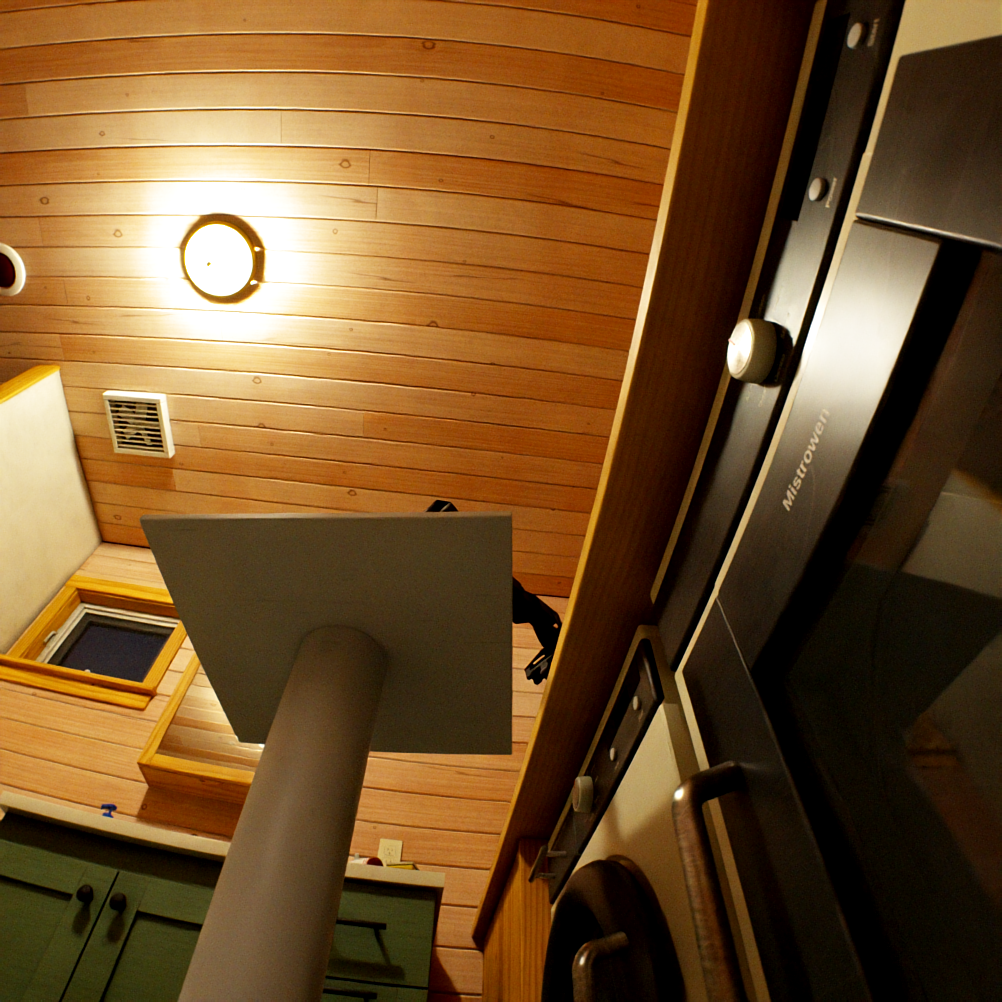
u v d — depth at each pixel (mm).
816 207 353
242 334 2084
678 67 1544
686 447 594
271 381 2184
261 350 2117
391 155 1737
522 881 977
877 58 278
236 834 480
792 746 300
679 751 531
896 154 232
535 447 2294
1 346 2116
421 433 2282
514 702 2153
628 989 415
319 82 1614
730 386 489
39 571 2181
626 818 620
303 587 665
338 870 477
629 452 600
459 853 1625
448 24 1514
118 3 1460
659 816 528
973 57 179
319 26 1521
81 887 936
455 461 2342
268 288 1988
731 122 425
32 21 1471
